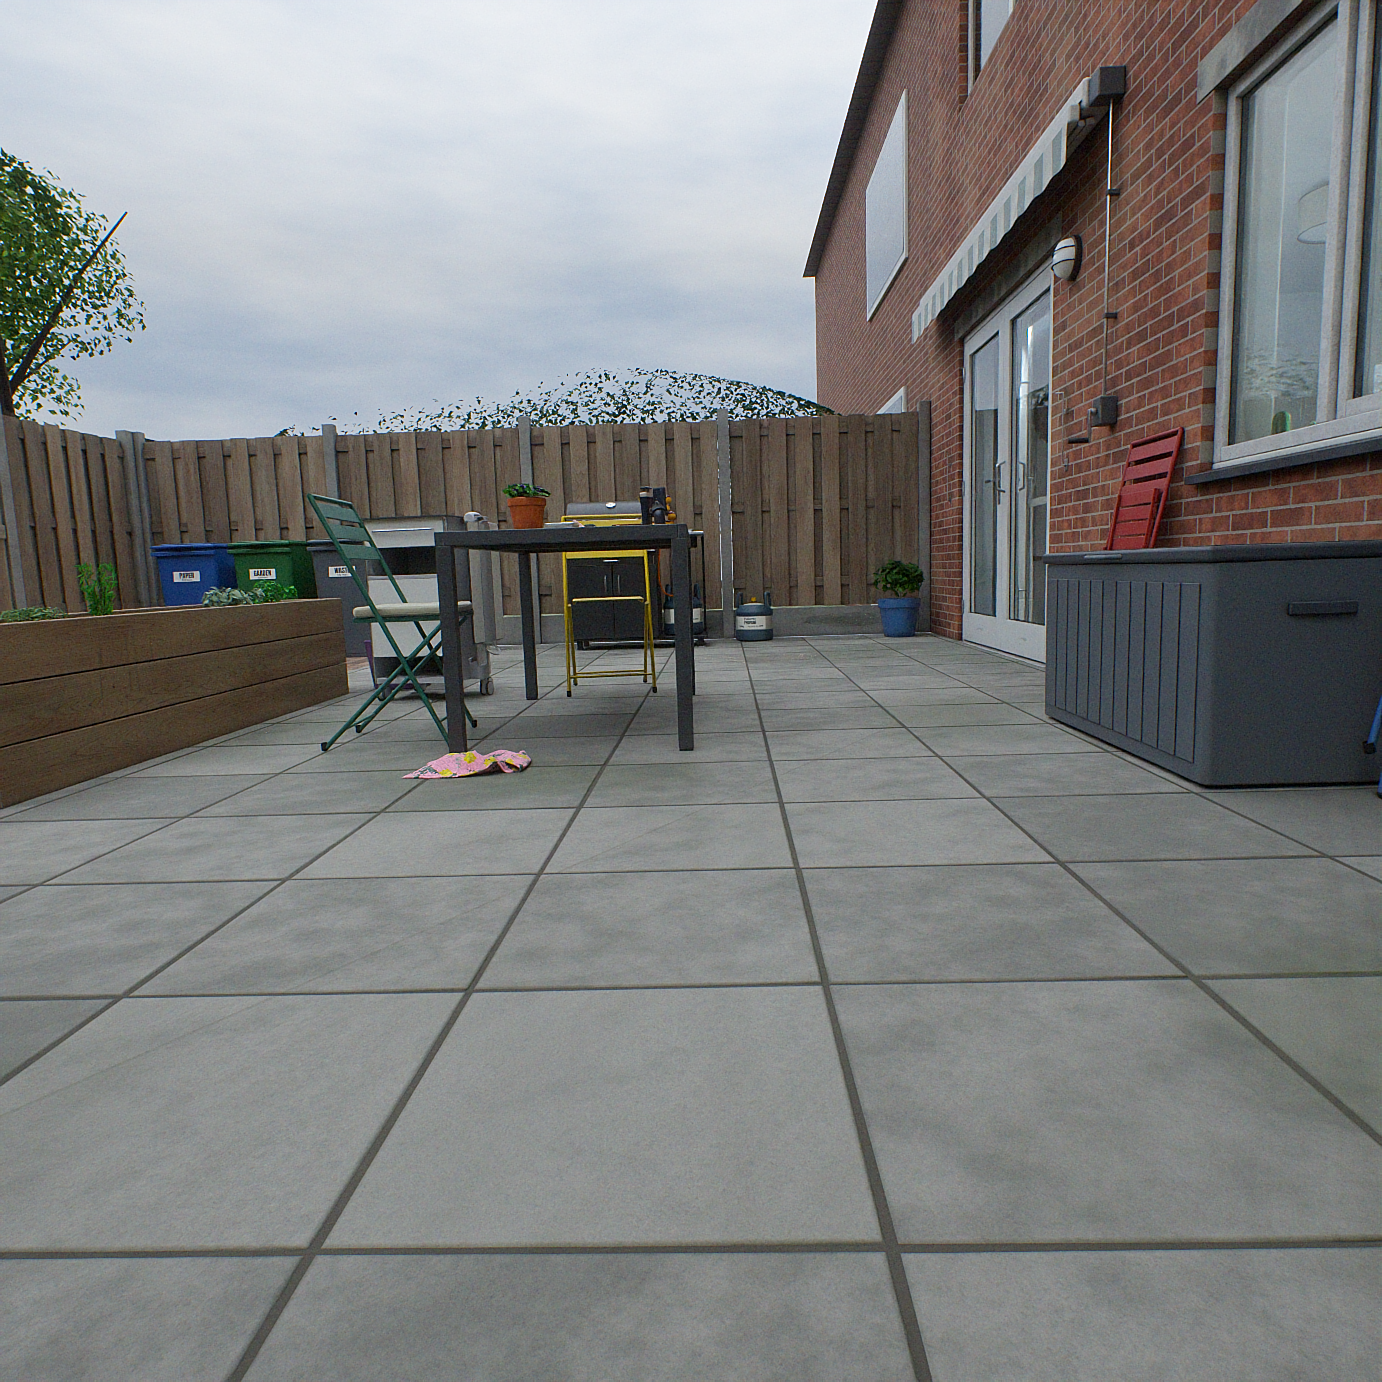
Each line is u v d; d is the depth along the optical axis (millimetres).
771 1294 746
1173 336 3470
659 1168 908
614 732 3392
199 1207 874
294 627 4241
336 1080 1088
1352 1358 670
